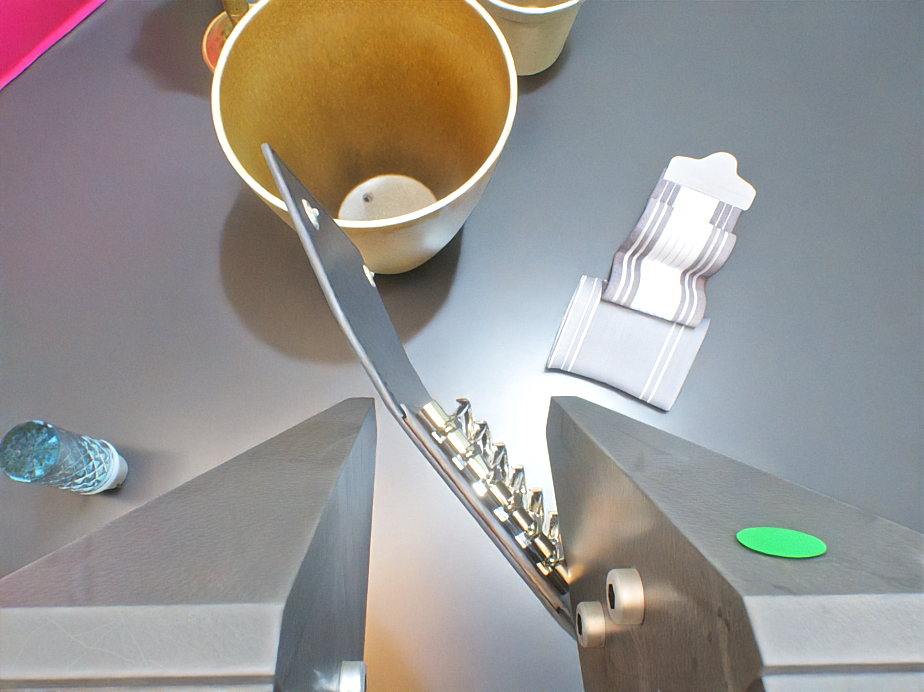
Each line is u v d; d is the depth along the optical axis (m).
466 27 0.391
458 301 0.499
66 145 0.533
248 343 0.491
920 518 0.458
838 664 0.052
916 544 0.066
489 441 0.158
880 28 0.557
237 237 0.512
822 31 0.557
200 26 0.561
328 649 0.078
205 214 0.517
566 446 0.127
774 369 0.485
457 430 0.131
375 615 0.444
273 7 0.381
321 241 0.149
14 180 0.526
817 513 0.074
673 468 0.091
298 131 0.451
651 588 0.079
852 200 0.518
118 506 0.462
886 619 0.054
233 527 0.071
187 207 0.519
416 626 0.442
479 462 0.130
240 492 0.082
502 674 0.434
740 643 0.056
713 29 0.558
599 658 0.103
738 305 0.497
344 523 0.093
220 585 0.058
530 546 0.127
